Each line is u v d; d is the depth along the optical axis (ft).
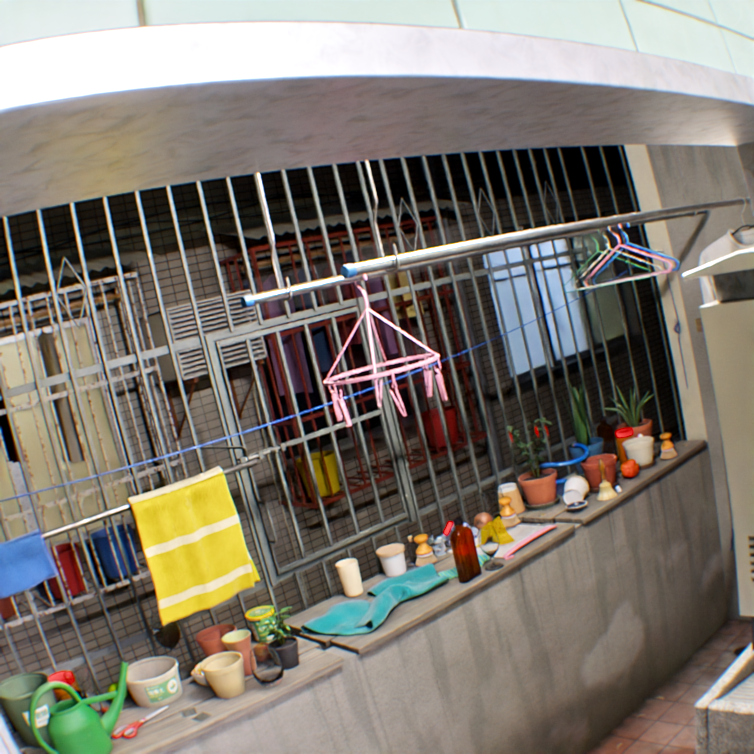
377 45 0.993
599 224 6.956
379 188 18.916
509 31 1.181
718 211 10.934
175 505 7.220
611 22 1.377
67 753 5.963
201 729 6.577
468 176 11.254
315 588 17.651
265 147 1.262
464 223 21.152
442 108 1.273
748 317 3.259
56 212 14.481
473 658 8.693
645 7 1.476
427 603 8.457
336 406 7.259
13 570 6.205
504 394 21.662
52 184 1.075
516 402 21.935
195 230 16.369
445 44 1.070
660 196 11.623
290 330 16.012
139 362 8.147
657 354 26.481
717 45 1.687
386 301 17.601
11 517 12.343
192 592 7.277
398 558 9.539
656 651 10.982
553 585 9.569
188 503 7.323
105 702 7.243
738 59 1.763
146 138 0.996
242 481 8.797
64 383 13.249
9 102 0.694
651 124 1.886
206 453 16.262
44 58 0.717
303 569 9.258
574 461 10.936
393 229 19.641
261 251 17.329
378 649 7.901
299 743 7.248
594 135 1.927
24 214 14.059
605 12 1.369
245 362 15.384
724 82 1.644
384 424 10.046
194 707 7.017
